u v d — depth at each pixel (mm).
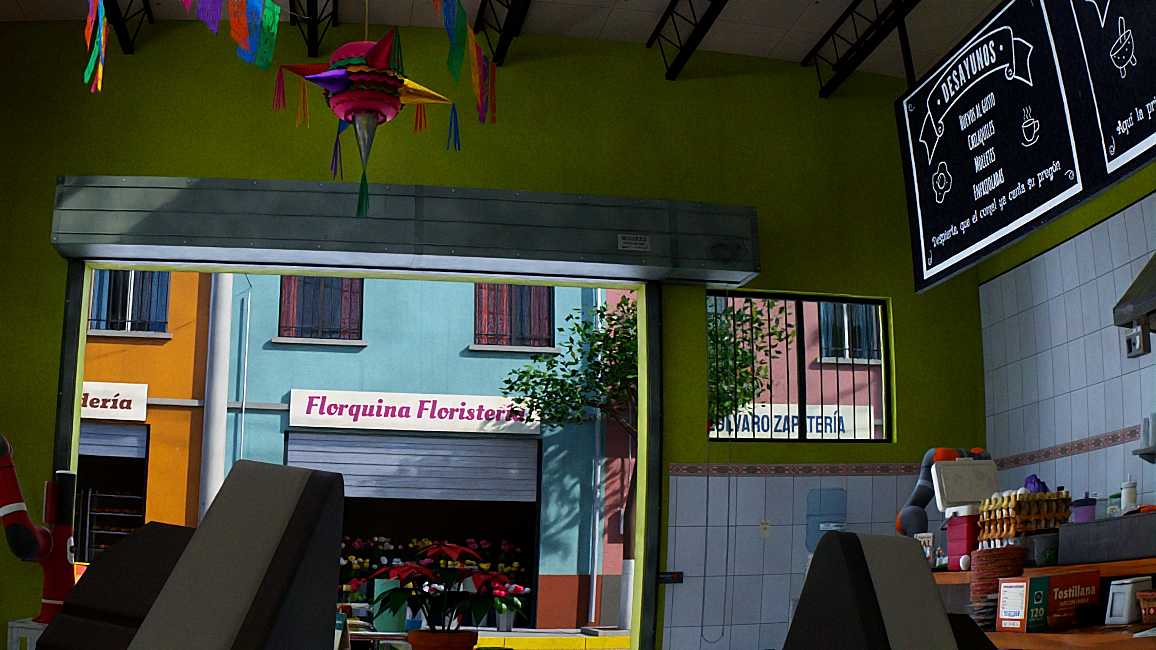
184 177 6607
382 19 7071
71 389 6759
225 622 60
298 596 67
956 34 6087
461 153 6954
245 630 60
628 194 6842
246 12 4946
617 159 6888
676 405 6587
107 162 7080
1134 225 4577
